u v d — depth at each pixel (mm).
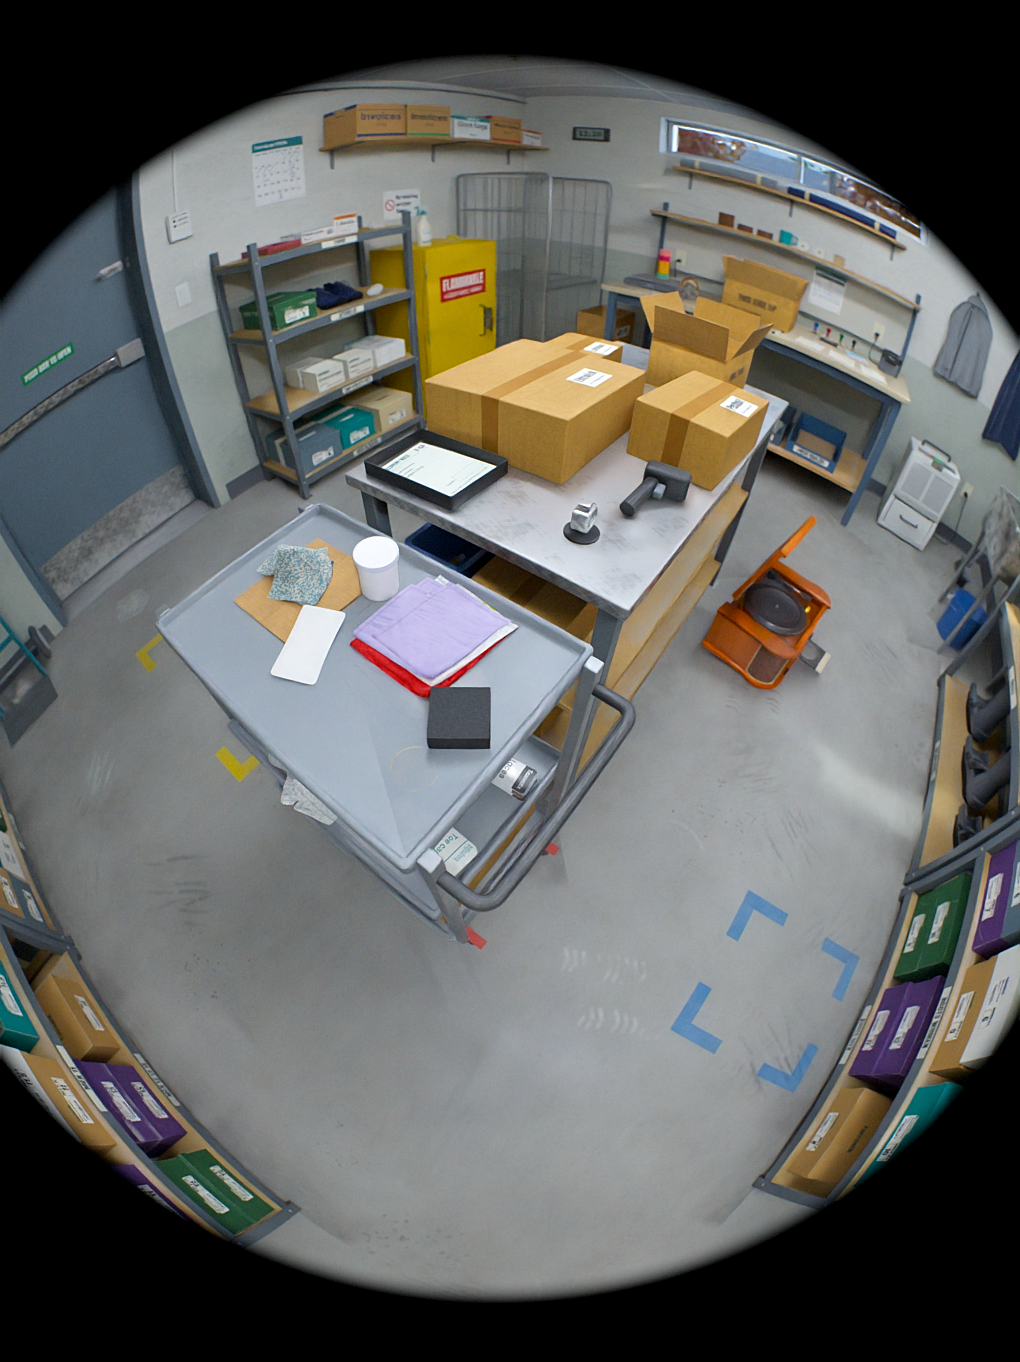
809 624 1740
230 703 689
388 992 1185
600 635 898
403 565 888
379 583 797
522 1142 938
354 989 1185
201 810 1474
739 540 2288
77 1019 833
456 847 917
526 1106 1002
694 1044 1080
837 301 1981
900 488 2218
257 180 1375
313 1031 1105
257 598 839
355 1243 687
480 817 979
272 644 782
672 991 1177
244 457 2432
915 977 963
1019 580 1214
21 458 1477
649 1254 648
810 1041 1034
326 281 2128
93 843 1366
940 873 1087
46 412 1472
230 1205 586
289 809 1493
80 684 1765
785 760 1590
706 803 1508
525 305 3409
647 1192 812
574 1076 1050
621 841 1444
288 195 1568
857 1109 728
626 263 2698
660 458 1029
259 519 2377
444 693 689
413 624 787
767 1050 1041
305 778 623
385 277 2257
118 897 1268
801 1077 968
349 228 1735
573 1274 620
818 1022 1065
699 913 1305
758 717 1694
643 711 1712
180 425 2047
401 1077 1045
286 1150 874
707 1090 993
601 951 1255
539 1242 722
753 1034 1076
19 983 686
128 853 1362
